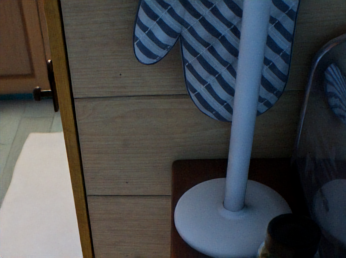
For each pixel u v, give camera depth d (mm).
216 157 748
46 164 2254
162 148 750
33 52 2423
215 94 628
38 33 2356
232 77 617
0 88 2579
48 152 2310
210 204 664
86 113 728
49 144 2343
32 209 2074
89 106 719
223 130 716
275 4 557
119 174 793
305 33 611
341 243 512
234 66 608
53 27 644
